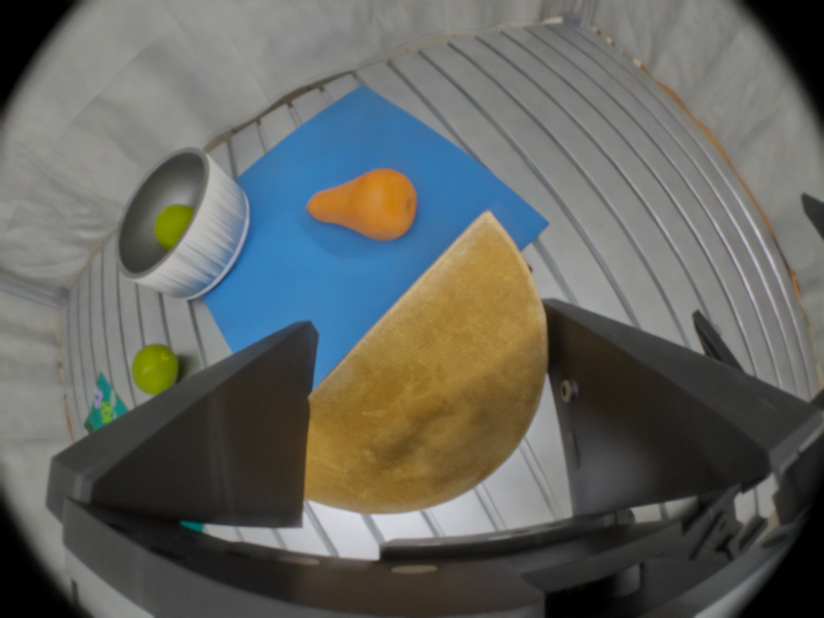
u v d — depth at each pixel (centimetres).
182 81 28.6
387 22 35.1
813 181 15.0
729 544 15.3
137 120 28.2
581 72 36.8
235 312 32.6
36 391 27.5
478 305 9.1
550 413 27.2
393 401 10.0
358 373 9.9
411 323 9.4
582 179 32.3
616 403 5.5
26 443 20.7
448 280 9.1
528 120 35.0
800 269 23.3
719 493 20.8
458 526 25.5
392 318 9.5
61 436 30.1
